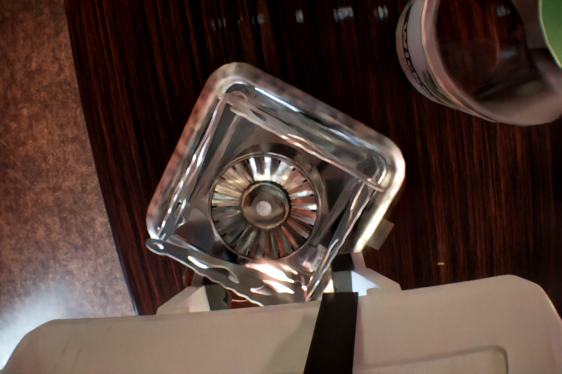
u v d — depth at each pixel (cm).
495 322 15.3
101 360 15.7
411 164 26.7
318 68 26.0
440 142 26.3
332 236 23.5
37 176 111.3
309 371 12.8
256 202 22.0
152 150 27.9
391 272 28.3
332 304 17.1
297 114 22.3
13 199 113.5
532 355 13.5
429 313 16.3
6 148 110.4
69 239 114.4
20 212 114.1
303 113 22.2
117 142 28.0
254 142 22.8
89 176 109.9
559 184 26.1
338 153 22.5
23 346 16.1
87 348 16.3
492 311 15.8
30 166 110.9
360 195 20.8
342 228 20.9
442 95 16.8
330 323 15.6
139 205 28.8
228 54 26.2
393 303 17.1
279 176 21.7
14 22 102.7
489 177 26.5
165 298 30.1
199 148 19.4
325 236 23.5
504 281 17.2
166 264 29.5
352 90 26.1
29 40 103.5
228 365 15.1
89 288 117.0
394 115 26.2
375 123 26.4
